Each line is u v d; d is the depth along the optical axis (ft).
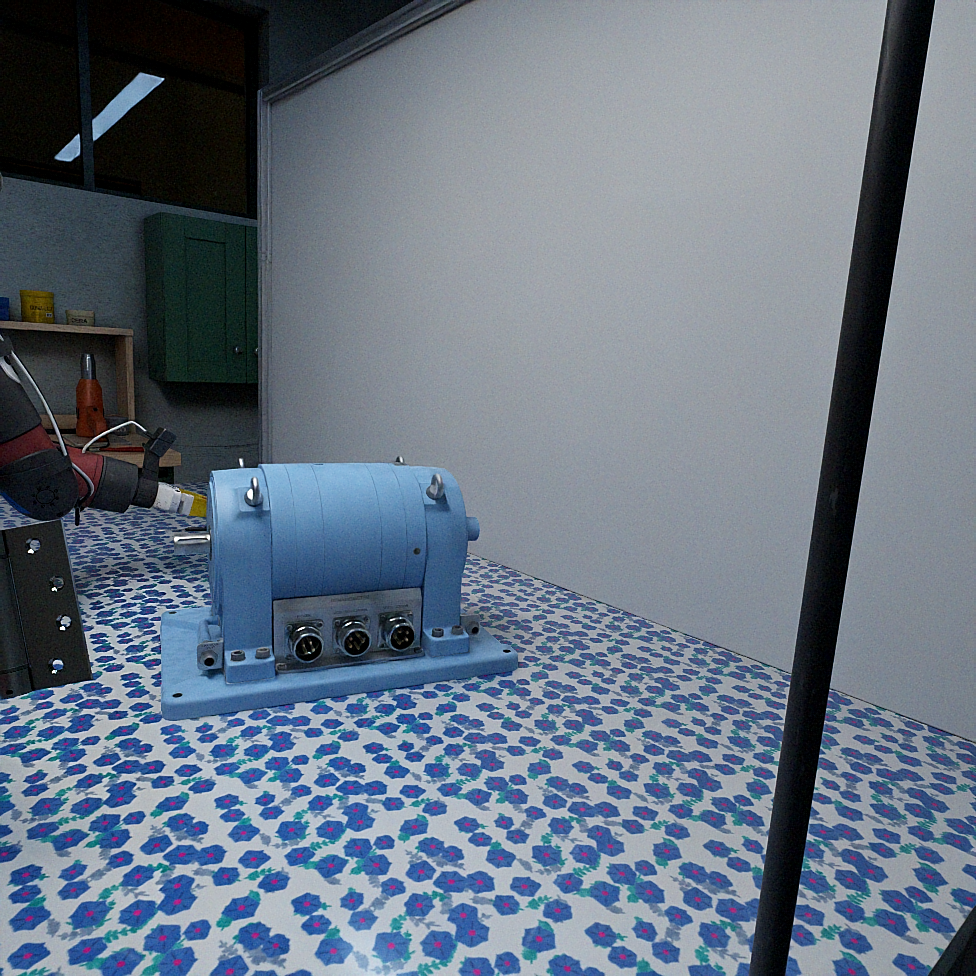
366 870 1.767
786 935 1.235
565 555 4.030
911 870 1.879
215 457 9.290
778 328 2.997
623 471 3.672
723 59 3.086
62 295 7.902
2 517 4.909
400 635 2.852
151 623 3.226
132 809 1.945
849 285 1.062
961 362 2.509
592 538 3.867
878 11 2.619
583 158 3.708
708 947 1.591
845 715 2.724
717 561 3.302
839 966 1.559
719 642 3.327
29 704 2.463
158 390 8.706
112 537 4.573
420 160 4.747
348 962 1.498
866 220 1.031
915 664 2.699
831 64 2.756
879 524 2.756
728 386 3.190
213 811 1.956
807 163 2.854
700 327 3.273
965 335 2.493
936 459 2.591
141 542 4.498
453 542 2.918
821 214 2.828
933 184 2.530
